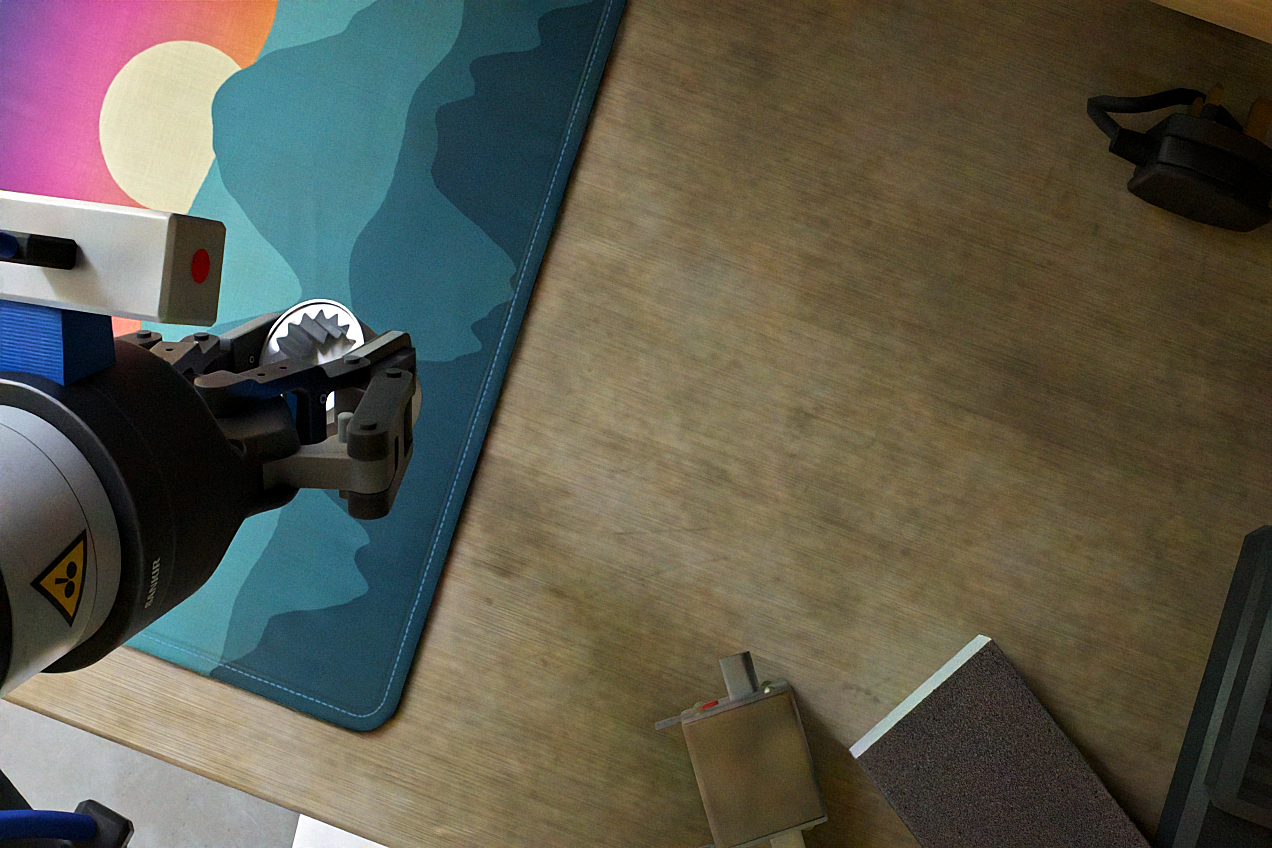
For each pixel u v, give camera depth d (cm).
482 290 66.7
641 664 65.9
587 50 67.2
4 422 39.8
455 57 67.3
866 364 66.4
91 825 33.5
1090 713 65.3
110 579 40.5
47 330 40.5
